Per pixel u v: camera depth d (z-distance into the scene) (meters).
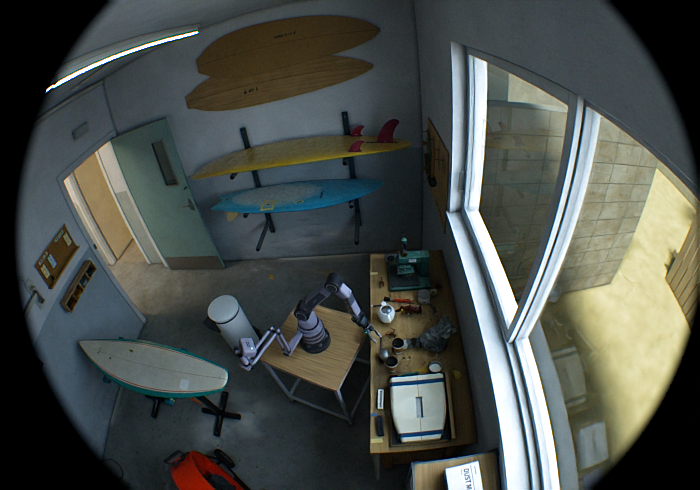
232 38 2.253
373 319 2.001
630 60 0.275
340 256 3.843
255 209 2.852
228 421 2.267
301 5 2.113
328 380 1.808
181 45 2.237
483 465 0.931
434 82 1.966
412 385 1.525
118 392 2.367
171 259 3.819
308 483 1.822
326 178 3.227
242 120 2.810
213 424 2.230
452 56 1.405
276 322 3.151
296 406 2.401
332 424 2.252
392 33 2.289
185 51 2.286
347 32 2.278
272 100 2.683
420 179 3.212
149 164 2.898
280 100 2.697
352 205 2.805
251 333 2.794
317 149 2.608
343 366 1.880
